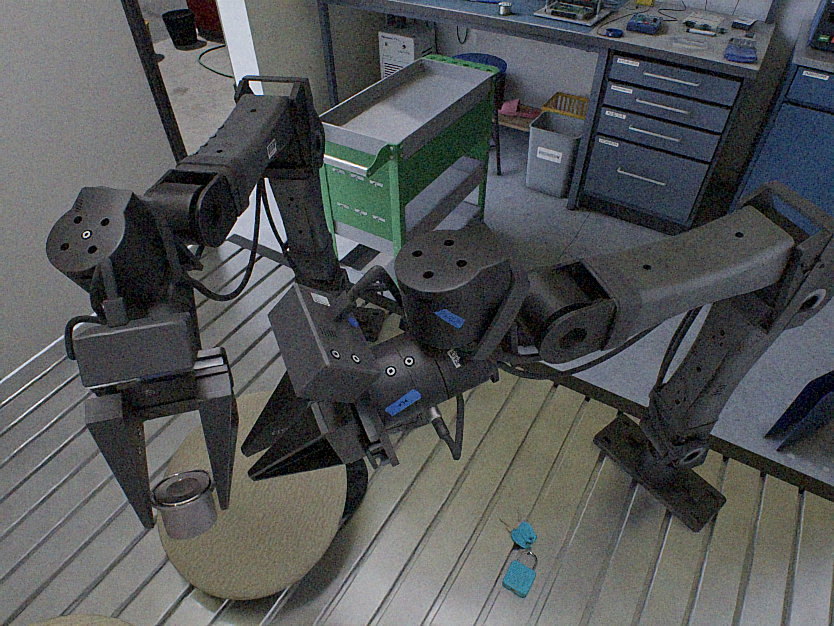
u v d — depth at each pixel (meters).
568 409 0.845
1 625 0.616
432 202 2.214
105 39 0.834
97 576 0.662
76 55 0.805
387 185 1.747
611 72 2.202
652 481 0.736
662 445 0.659
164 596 0.646
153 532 0.704
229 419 0.392
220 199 0.486
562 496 0.741
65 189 0.871
